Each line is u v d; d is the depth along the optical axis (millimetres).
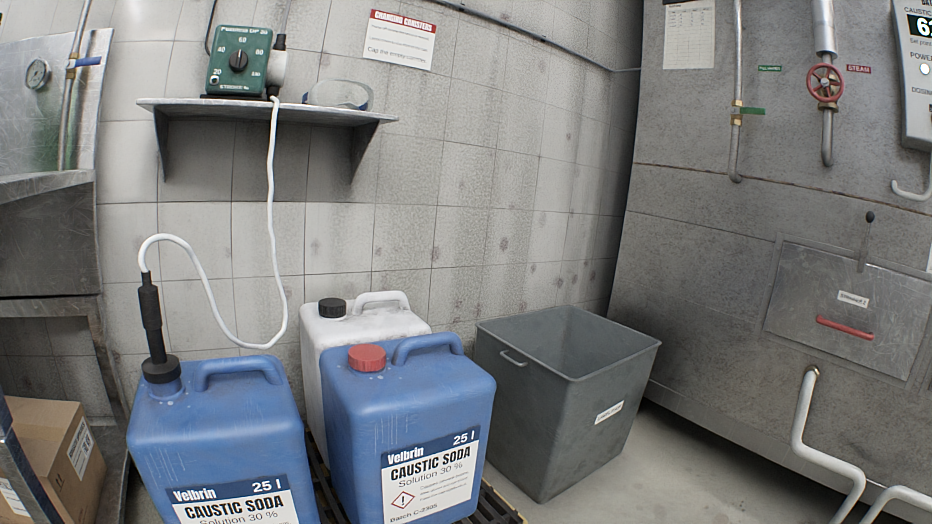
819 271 828
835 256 785
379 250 1103
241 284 886
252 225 874
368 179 1034
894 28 499
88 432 476
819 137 810
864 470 634
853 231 748
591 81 1446
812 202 852
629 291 1421
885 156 640
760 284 1003
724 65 1034
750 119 991
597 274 1741
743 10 931
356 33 901
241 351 915
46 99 418
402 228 1130
